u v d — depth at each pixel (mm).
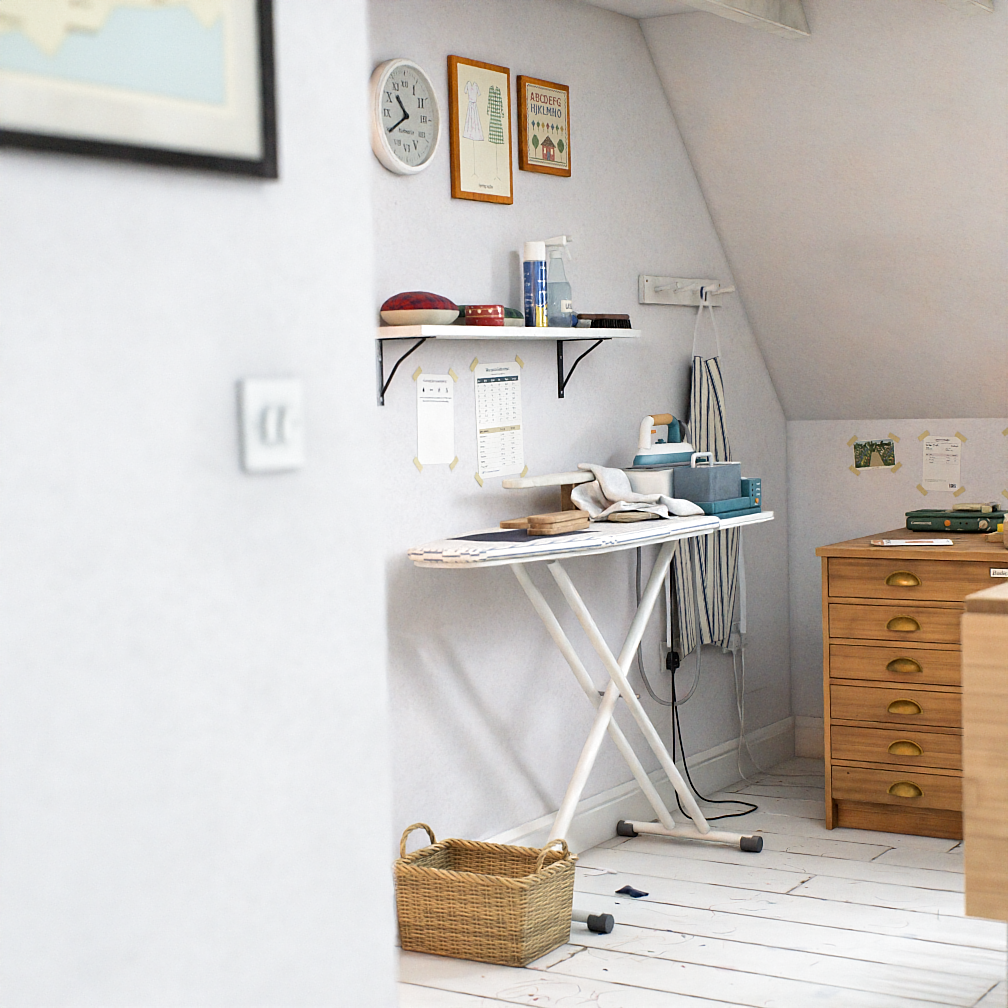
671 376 5448
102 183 1615
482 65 4552
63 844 1586
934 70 4985
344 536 1910
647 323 5320
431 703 4432
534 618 4821
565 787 4964
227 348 1755
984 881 2760
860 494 6020
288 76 1826
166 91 1665
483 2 4585
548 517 4291
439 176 4434
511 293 4709
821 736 6131
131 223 1646
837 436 6048
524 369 4765
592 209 5048
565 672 4956
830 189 5401
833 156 5315
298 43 1838
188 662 1715
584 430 5026
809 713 6168
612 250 5144
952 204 5268
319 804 1881
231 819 1768
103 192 1616
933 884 4595
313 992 1876
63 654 1583
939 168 5200
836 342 5809
